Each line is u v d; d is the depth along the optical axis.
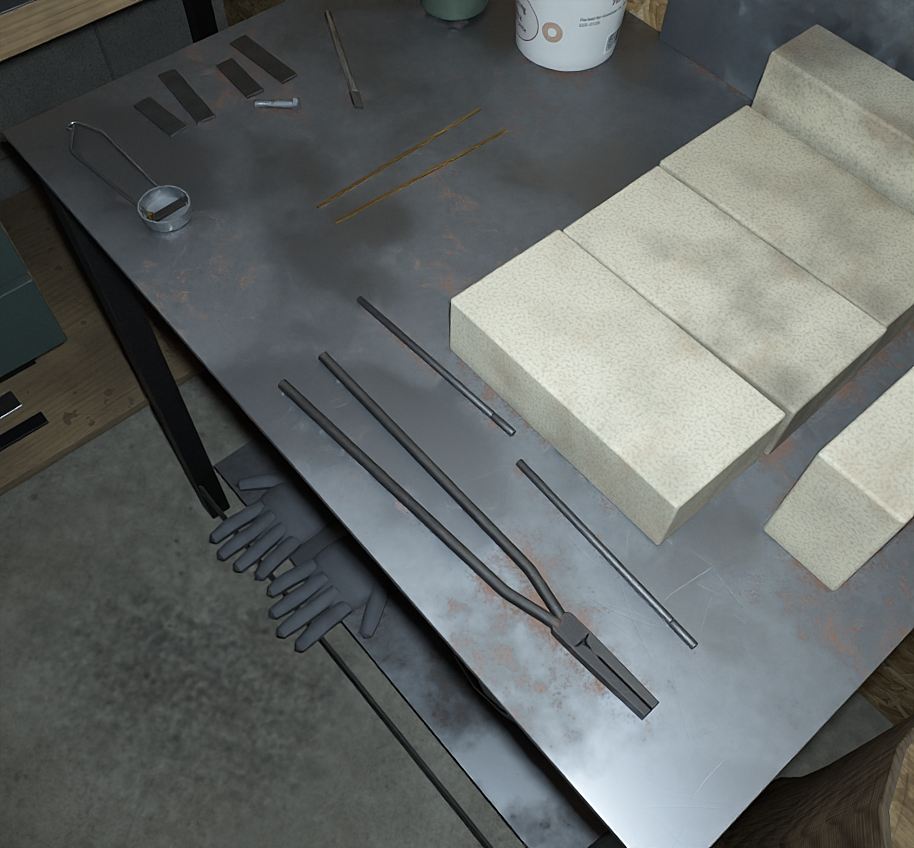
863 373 0.726
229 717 1.353
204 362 0.719
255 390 0.706
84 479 1.557
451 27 0.950
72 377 1.489
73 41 1.611
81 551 1.487
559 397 0.632
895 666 1.273
